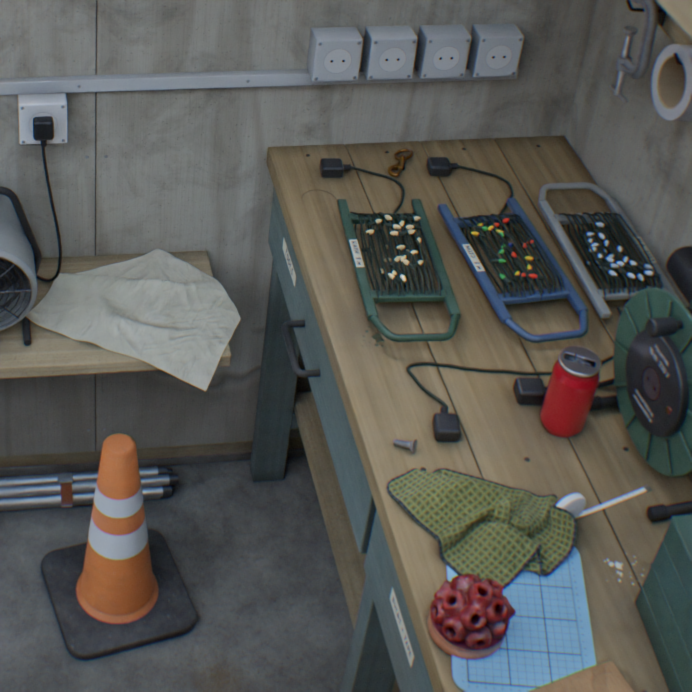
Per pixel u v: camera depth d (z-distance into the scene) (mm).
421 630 1469
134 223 2384
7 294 2220
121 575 2360
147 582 2418
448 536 1546
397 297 1921
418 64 2234
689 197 1943
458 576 1457
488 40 2200
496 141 2374
